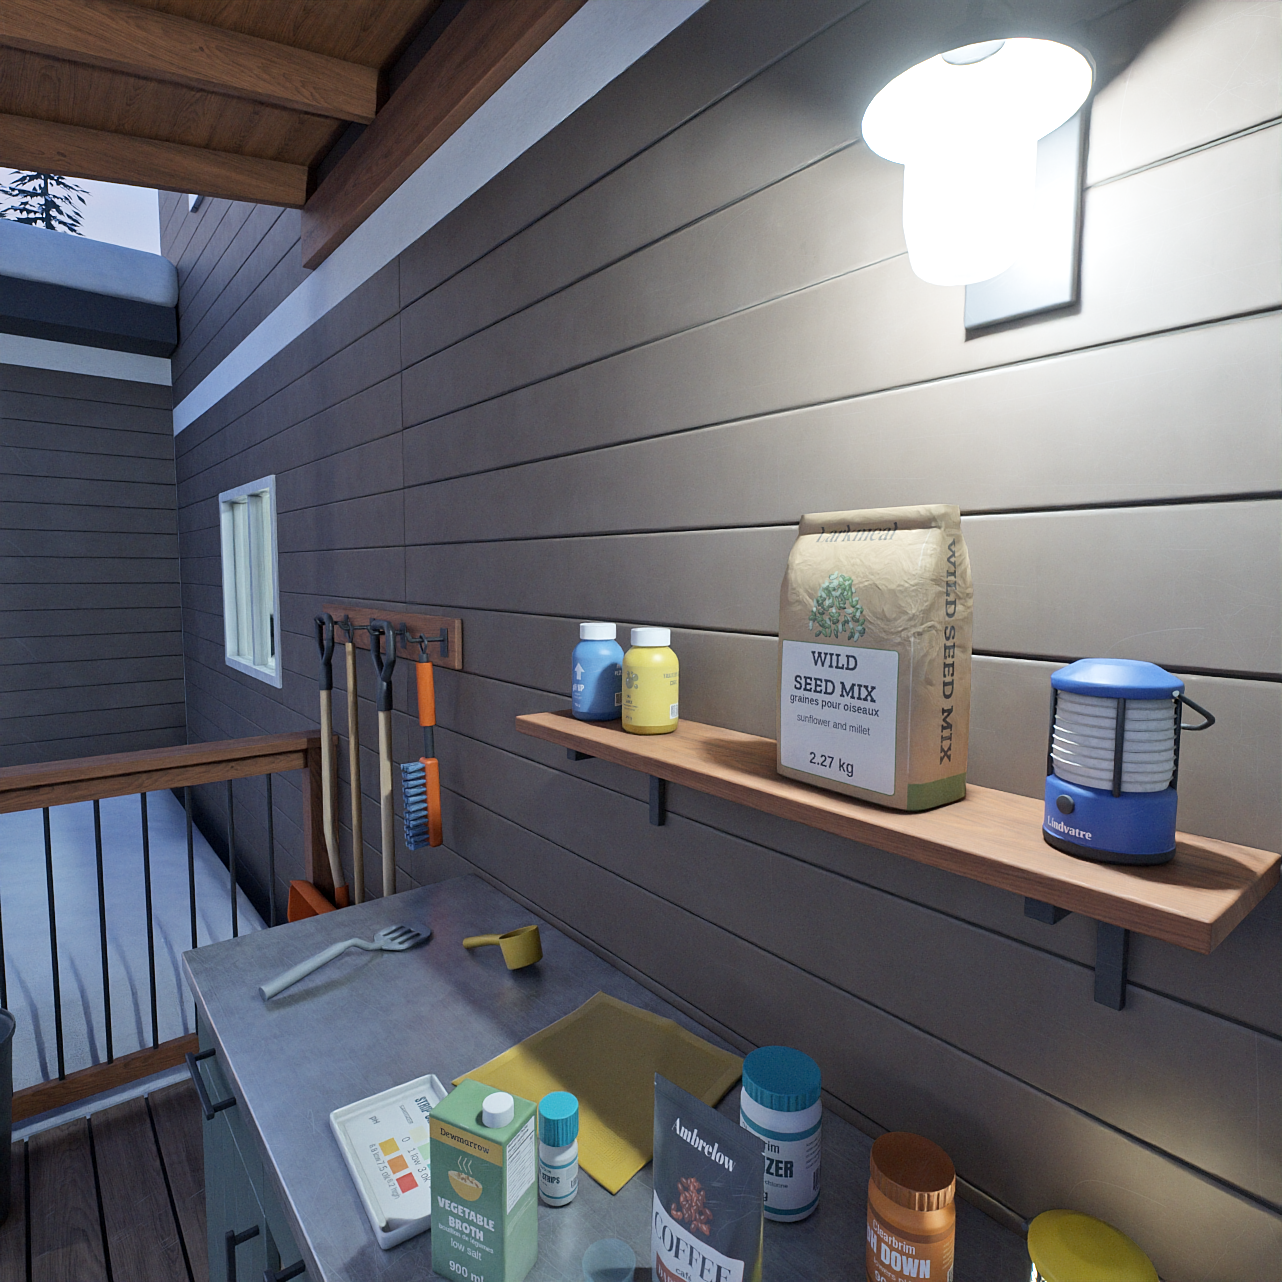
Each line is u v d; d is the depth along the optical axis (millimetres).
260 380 3101
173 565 4798
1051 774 667
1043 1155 809
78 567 4493
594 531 1377
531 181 1482
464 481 1760
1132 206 704
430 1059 1123
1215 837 678
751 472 1080
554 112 1410
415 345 1930
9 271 3914
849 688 781
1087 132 729
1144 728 604
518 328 1544
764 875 1098
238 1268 1257
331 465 2475
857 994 984
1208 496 671
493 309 1618
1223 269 654
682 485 1192
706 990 1205
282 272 2795
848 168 934
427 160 1827
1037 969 805
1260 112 630
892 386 904
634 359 1267
